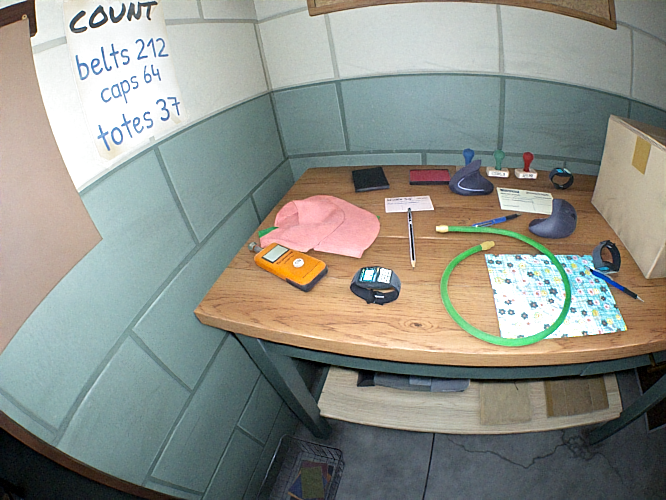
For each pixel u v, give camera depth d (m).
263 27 0.652
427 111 0.695
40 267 0.199
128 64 0.317
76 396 0.250
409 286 0.423
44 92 0.198
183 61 0.435
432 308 0.381
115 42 0.279
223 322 0.431
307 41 0.657
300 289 0.449
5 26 0.081
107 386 0.309
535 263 0.401
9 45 0.101
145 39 0.331
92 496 0.591
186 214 0.503
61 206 0.226
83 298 0.293
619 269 0.335
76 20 0.197
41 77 0.185
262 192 0.761
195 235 0.530
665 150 0.223
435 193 0.641
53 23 0.167
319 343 0.381
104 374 0.308
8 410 0.132
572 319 0.298
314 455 0.888
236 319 0.421
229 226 0.633
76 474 0.663
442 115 0.689
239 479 0.603
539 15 0.429
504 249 0.447
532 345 0.292
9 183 0.154
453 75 0.615
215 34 0.500
